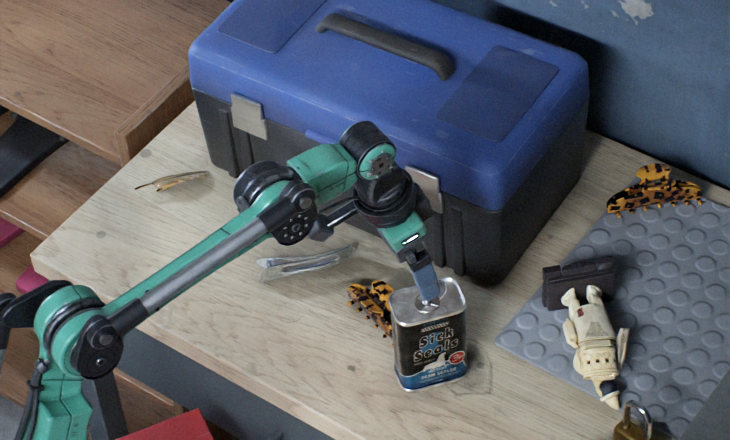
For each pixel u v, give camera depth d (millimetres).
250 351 1965
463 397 1904
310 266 2038
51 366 1597
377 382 1925
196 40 2041
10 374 2962
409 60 1992
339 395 1917
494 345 1948
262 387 1941
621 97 2109
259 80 1996
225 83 2029
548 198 2028
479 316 1976
